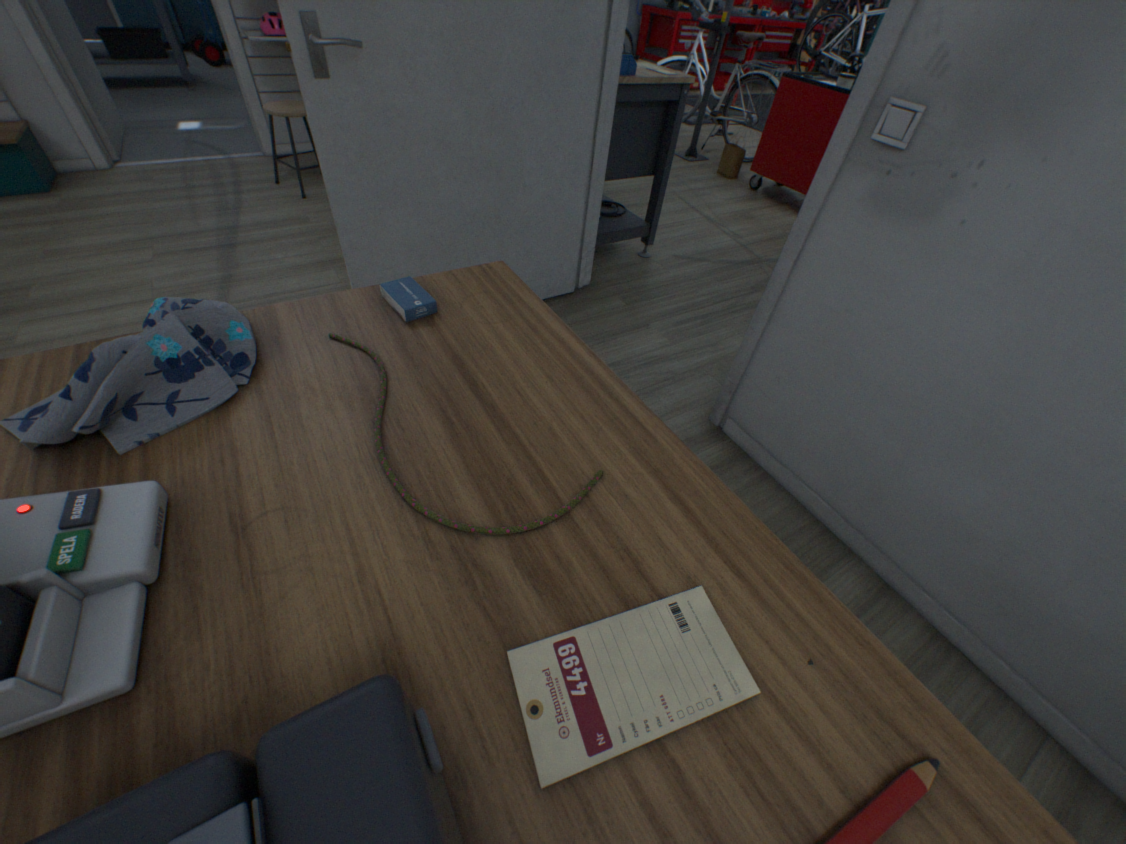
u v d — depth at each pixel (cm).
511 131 169.9
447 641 28.5
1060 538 98.9
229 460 36.4
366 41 131.9
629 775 24.6
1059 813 100.3
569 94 172.2
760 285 264.2
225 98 439.3
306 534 32.6
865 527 138.9
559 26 155.6
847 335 125.2
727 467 164.1
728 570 33.6
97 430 37.3
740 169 422.2
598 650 28.6
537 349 50.2
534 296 57.9
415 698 26.2
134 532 29.1
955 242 98.6
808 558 140.9
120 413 37.3
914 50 94.0
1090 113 76.9
